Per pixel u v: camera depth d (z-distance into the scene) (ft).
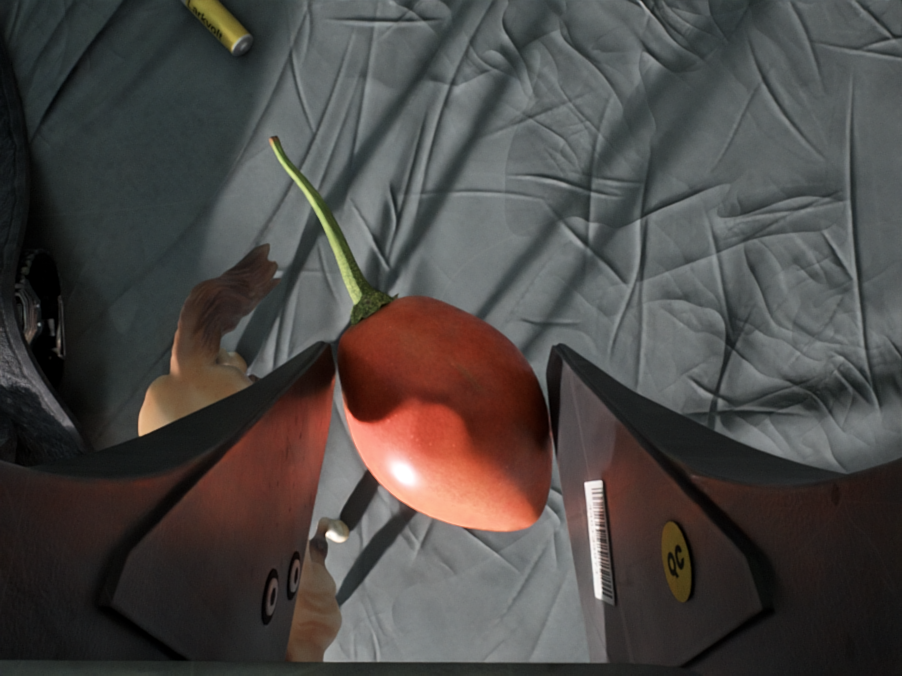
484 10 1.214
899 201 1.228
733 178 1.224
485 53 1.212
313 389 0.417
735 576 0.201
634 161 1.223
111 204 1.208
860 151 1.227
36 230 1.207
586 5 1.208
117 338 1.211
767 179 1.225
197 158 1.210
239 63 1.209
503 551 1.222
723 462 0.249
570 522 0.426
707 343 1.218
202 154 1.210
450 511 0.454
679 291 1.223
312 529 1.223
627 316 1.223
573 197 1.221
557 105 1.210
